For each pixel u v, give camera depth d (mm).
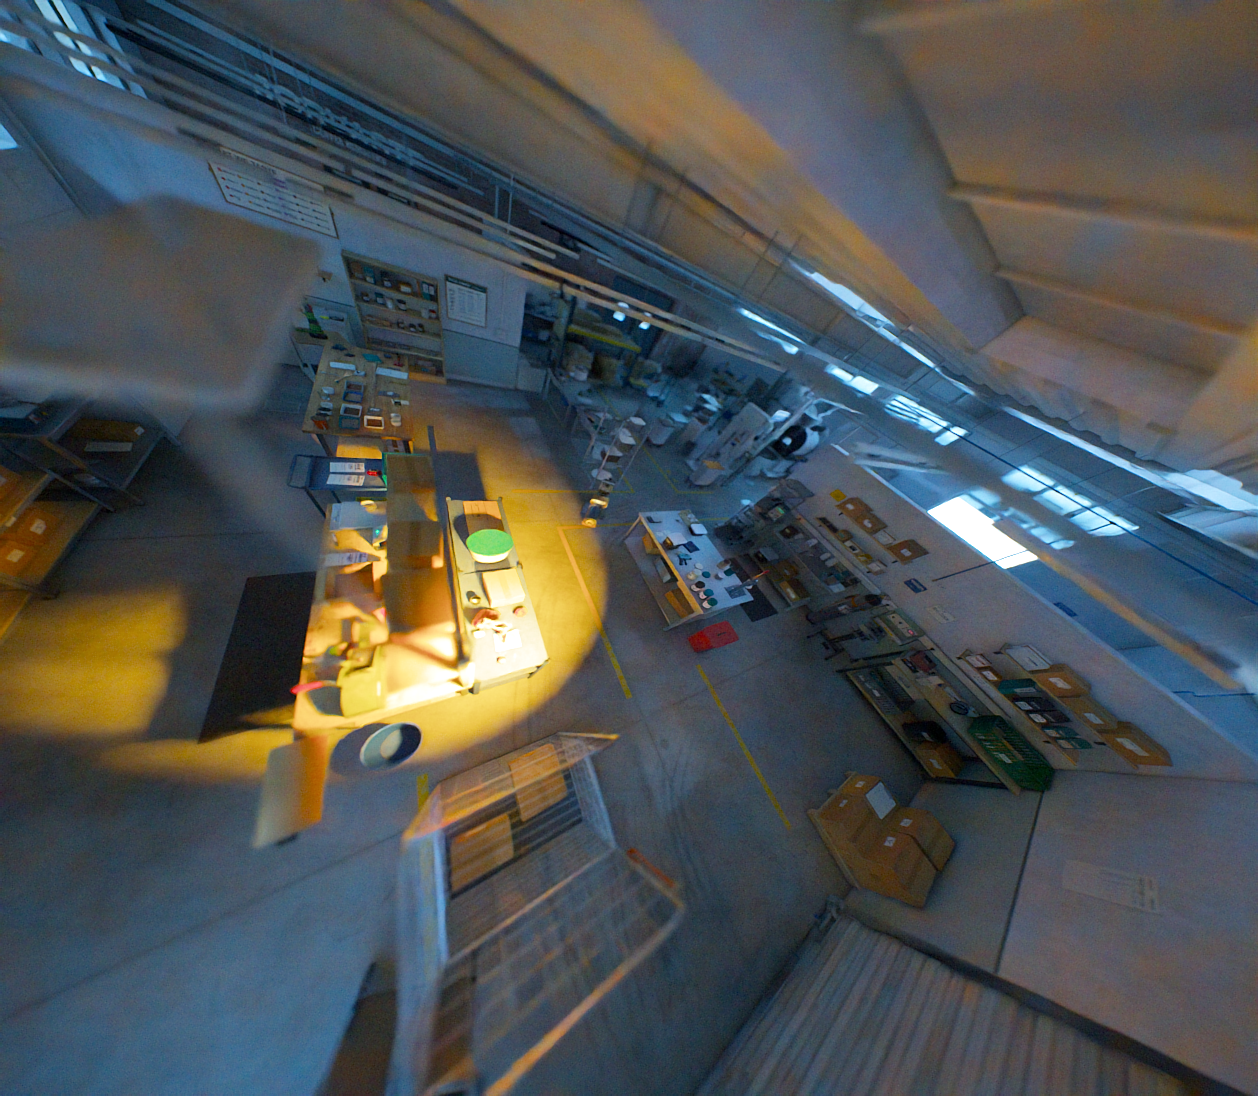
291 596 2548
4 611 1868
